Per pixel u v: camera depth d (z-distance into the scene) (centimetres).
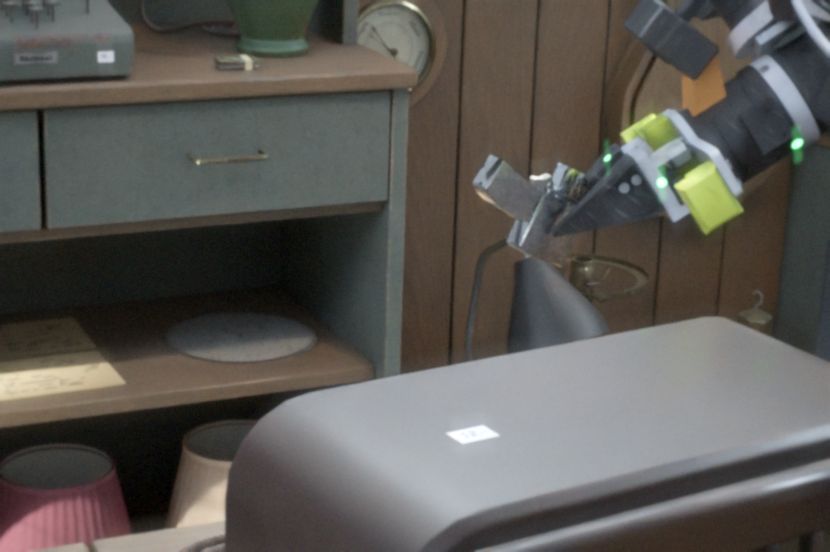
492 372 75.6
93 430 253.6
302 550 66.3
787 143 95.4
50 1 198.2
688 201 89.8
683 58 93.6
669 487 66.4
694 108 95.5
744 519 67.5
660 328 82.0
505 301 272.8
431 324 268.4
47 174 198.5
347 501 65.1
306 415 70.5
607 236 277.3
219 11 242.9
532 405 72.0
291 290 255.2
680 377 75.8
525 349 232.8
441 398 72.4
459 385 73.9
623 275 280.8
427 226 263.1
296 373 223.8
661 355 78.4
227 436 250.7
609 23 266.2
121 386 217.4
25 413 209.1
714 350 79.3
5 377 218.5
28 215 199.0
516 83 262.2
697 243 285.1
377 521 63.4
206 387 218.2
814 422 71.2
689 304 288.1
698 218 90.0
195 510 237.8
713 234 285.9
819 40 86.0
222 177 207.6
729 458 68.0
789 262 292.1
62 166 199.0
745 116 93.5
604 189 94.3
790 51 95.4
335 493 65.8
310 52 221.1
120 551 99.5
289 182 211.4
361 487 65.2
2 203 197.3
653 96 265.5
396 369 225.5
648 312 285.1
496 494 63.4
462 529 61.5
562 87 265.8
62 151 198.5
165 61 211.8
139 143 202.0
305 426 69.9
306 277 248.7
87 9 202.6
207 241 252.4
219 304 249.7
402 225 219.6
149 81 199.5
